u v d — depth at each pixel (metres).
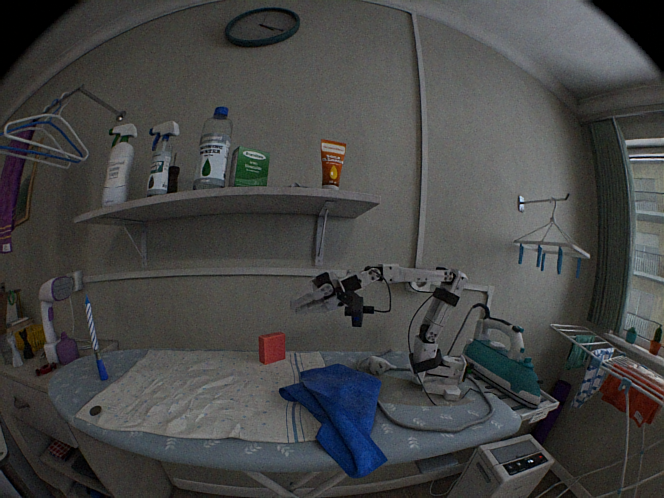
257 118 0.522
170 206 0.424
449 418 0.376
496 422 0.354
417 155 0.625
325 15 0.355
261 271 0.672
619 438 0.564
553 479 0.922
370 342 0.806
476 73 0.496
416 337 0.462
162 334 0.689
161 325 0.679
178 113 0.457
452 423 0.362
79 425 0.230
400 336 0.816
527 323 0.905
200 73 0.407
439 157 0.633
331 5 0.325
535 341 0.953
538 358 0.998
